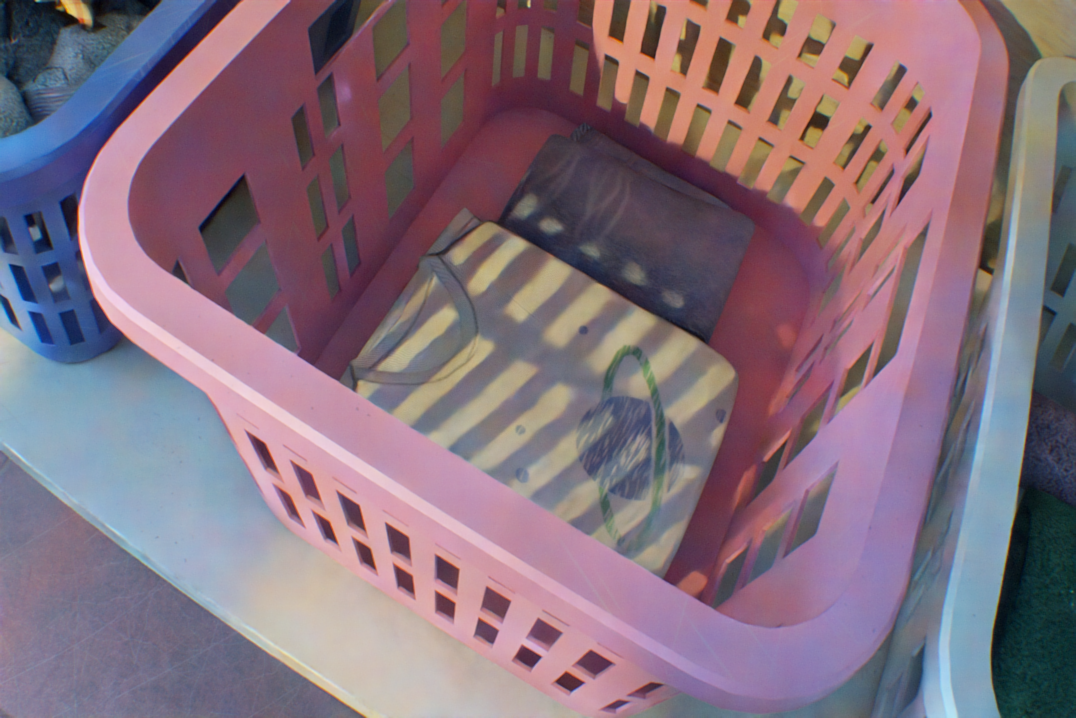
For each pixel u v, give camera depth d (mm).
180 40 502
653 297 735
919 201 597
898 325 797
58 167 452
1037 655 545
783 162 777
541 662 549
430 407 647
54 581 779
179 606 791
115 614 776
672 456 657
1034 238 527
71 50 590
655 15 870
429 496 391
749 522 623
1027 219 534
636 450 656
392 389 650
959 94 618
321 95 821
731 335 757
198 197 506
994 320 500
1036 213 539
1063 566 573
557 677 556
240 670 774
